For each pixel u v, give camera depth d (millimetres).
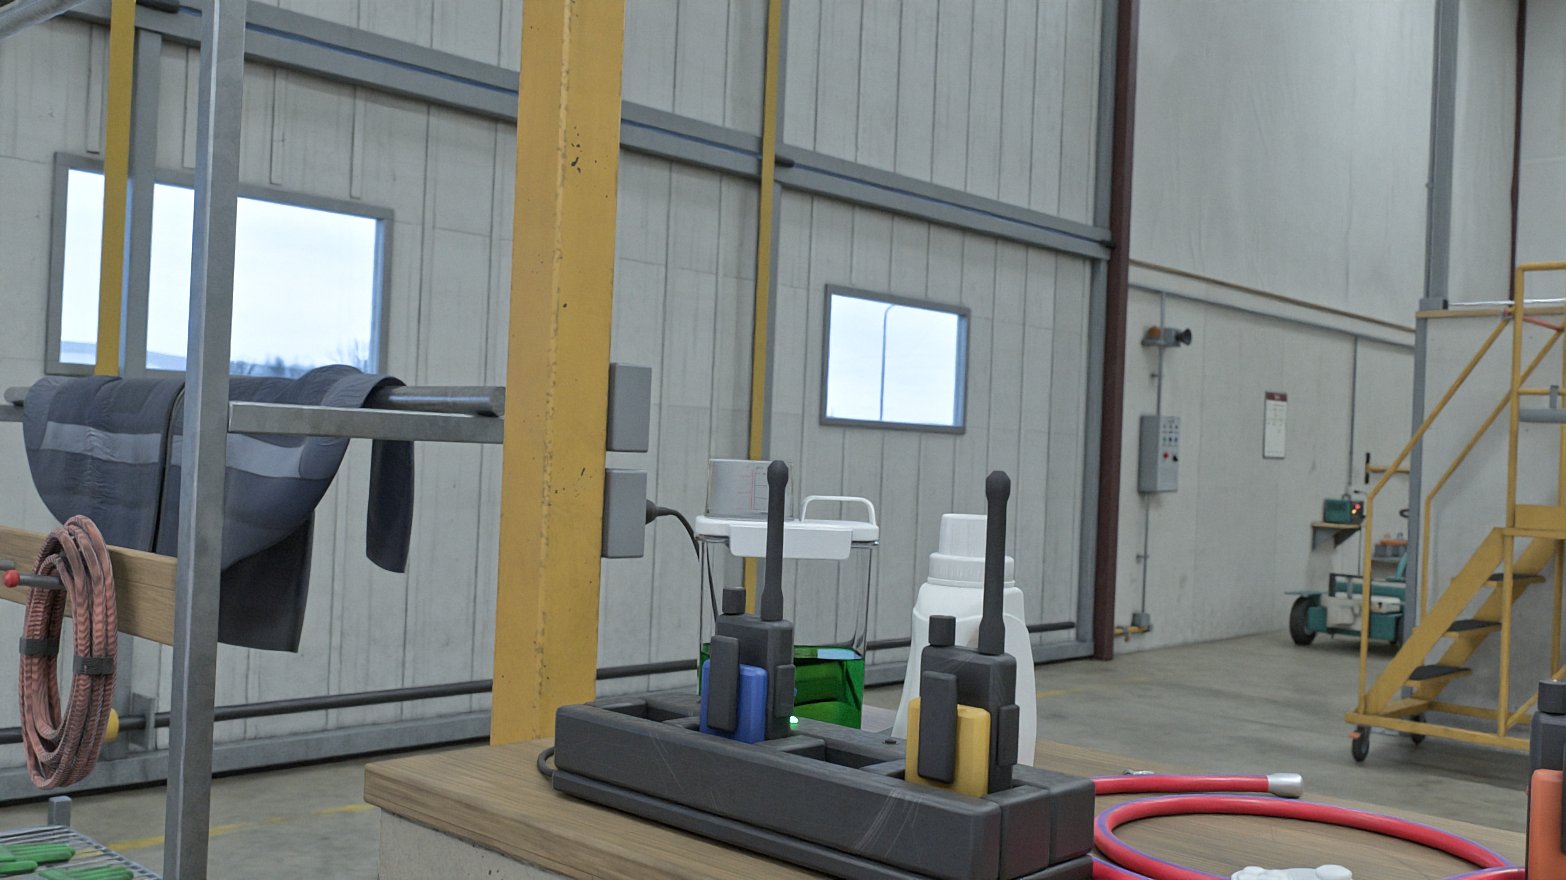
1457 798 5356
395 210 5327
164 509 1985
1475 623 6113
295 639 1846
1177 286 9499
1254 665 8819
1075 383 8693
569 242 1319
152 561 1379
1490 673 6350
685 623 6433
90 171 4549
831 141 7052
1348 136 11578
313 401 1744
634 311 6172
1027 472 8348
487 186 5616
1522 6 14447
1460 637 5768
